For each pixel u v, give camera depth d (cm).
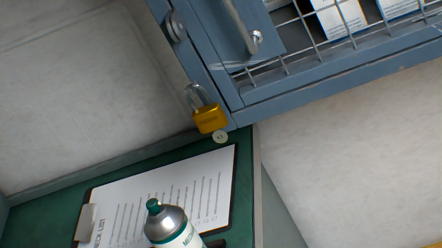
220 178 163.5
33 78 171.2
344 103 172.8
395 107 173.0
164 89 171.9
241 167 164.1
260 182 163.6
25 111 175.6
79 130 177.9
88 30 164.9
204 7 123.9
